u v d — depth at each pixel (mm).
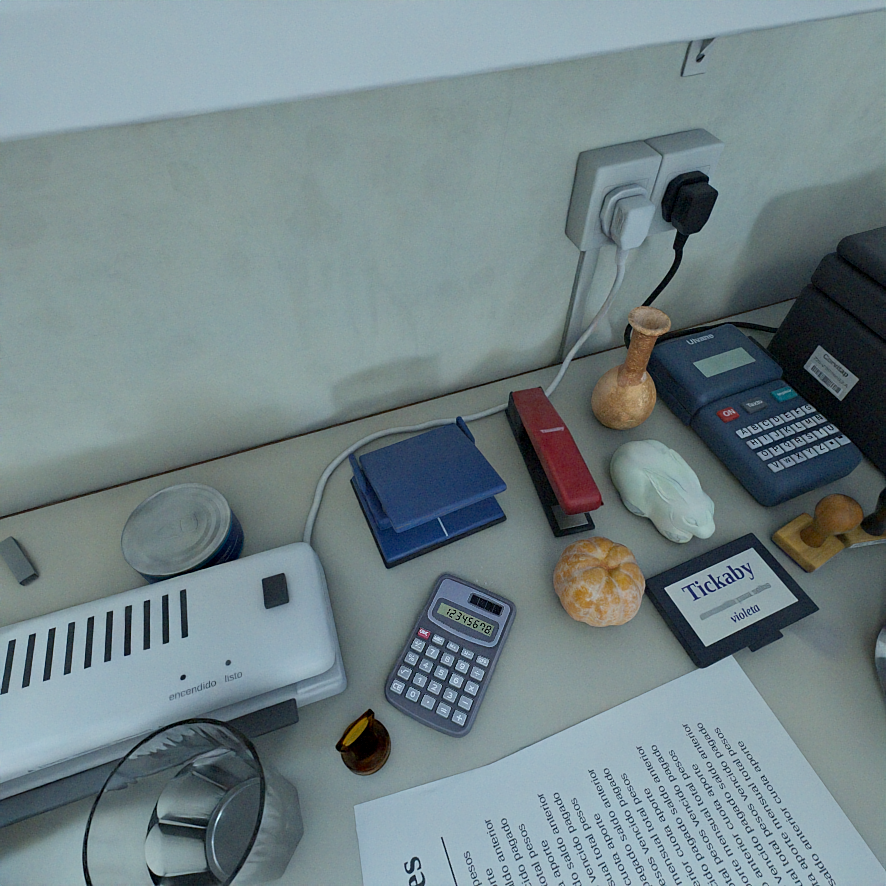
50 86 96
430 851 349
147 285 405
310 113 359
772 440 498
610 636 432
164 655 363
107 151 336
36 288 380
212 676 354
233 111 343
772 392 533
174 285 412
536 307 565
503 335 578
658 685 410
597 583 400
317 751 384
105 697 347
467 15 110
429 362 569
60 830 358
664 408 578
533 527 492
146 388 471
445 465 452
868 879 339
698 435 556
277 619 377
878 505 449
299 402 546
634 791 368
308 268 441
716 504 506
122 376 454
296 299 458
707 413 526
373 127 379
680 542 471
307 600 385
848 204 618
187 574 401
